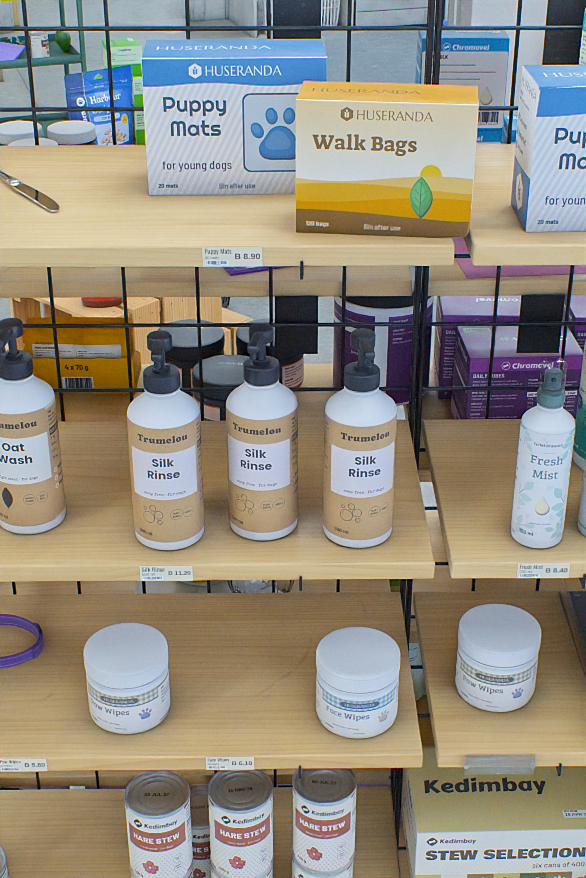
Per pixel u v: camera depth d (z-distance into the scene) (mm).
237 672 1498
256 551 1282
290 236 1127
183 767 1386
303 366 1760
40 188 1237
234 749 1388
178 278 1466
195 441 1241
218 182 1216
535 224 1133
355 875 1654
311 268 1493
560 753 1384
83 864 1668
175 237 1125
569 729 1416
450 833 1567
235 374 1633
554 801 1611
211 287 1462
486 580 1794
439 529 1904
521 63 5464
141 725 1401
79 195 1220
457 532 1312
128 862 1671
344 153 1096
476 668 1418
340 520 1273
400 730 1414
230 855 1486
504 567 1269
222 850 1488
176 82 1170
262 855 1497
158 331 1210
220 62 1163
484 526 1321
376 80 7316
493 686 1418
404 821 1700
